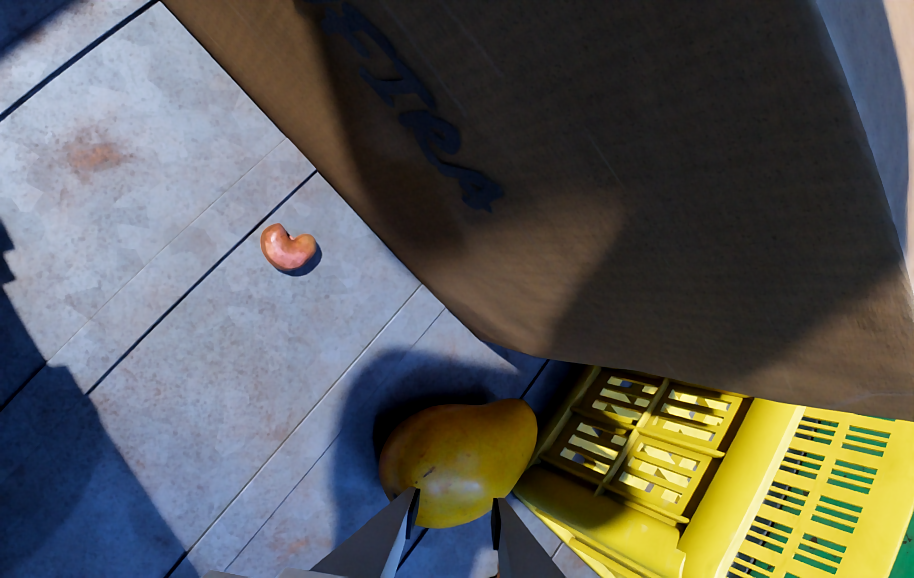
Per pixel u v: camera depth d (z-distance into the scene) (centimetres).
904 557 47.6
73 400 24.1
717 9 9.7
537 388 39.2
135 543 25.9
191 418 27.3
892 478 44.3
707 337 18.8
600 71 12.7
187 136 26.7
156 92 25.8
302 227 30.0
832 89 9.4
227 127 27.7
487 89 15.6
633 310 20.4
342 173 27.9
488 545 37.8
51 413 23.6
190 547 27.4
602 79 12.8
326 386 31.1
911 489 42.4
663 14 10.5
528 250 21.8
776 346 16.7
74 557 24.4
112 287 25.2
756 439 27.2
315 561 31.1
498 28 13.6
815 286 13.7
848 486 57.0
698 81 11.3
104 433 25.1
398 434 30.0
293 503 30.3
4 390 22.8
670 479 46.8
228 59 25.7
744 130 11.5
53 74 23.2
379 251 32.5
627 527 28.4
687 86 11.5
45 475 23.7
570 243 19.4
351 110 22.0
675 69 11.4
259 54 23.2
